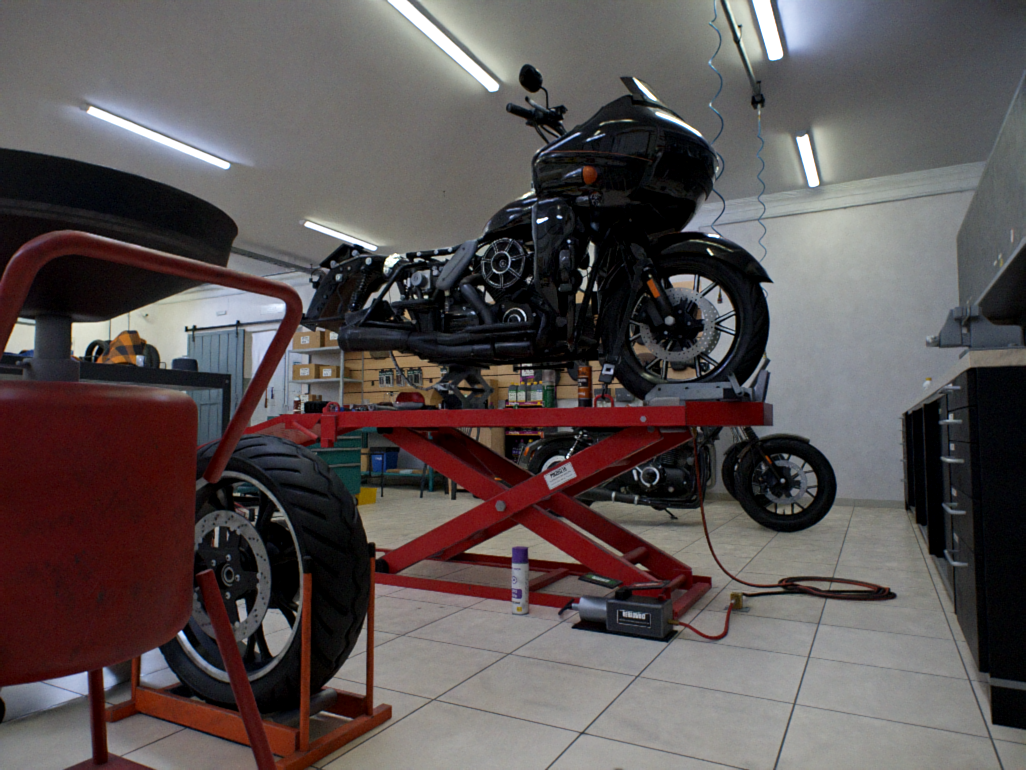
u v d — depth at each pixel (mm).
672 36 4009
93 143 5500
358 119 5076
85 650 731
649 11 3771
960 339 1772
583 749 1474
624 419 2525
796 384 6552
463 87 4604
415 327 3256
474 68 4298
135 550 778
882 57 4234
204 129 5244
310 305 3634
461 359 3123
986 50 4156
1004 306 5191
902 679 1890
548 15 3807
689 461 6403
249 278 794
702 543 4187
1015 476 1603
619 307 2875
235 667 895
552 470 2751
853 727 1583
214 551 1596
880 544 4150
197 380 1991
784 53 4189
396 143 5499
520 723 1605
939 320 6026
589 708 1692
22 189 691
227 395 2078
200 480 1641
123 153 5697
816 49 4145
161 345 11328
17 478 704
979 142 5479
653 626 2246
